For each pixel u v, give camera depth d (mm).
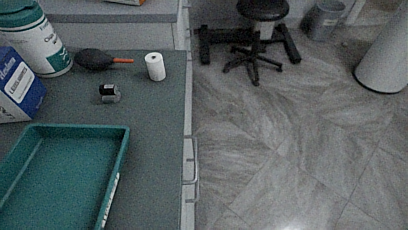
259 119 1518
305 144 1399
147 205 381
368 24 2263
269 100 1625
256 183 1242
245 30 2036
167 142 458
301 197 1196
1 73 422
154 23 688
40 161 426
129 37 723
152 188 399
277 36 2040
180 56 633
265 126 1482
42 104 520
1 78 421
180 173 417
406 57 1433
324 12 1884
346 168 1301
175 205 381
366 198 1195
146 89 552
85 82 566
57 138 457
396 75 1534
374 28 2218
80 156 433
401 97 1649
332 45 2048
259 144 1398
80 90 548
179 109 513
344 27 2233
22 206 376
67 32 703
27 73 485
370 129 1472
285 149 1376
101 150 441
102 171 414
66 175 409
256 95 1655
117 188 399
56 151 440
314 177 1266
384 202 1184
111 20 671
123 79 573
